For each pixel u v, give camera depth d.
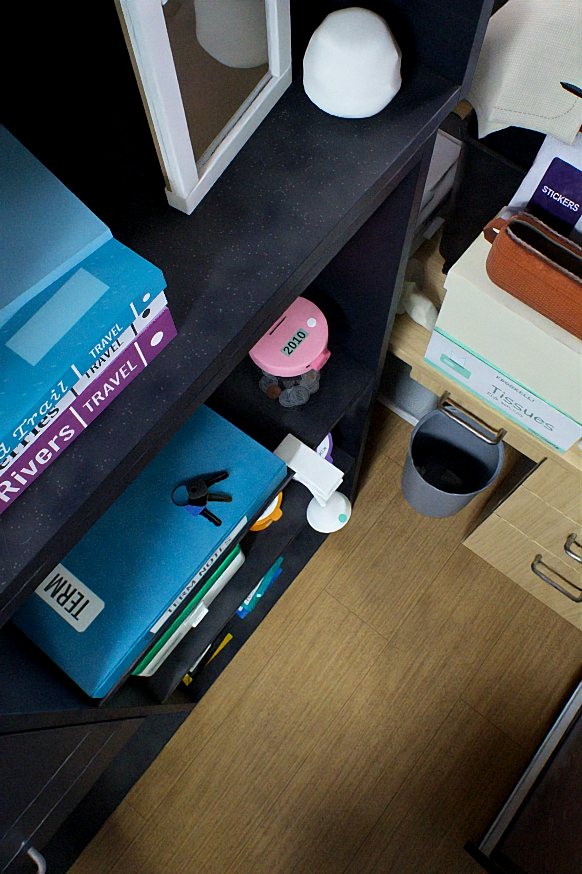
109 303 0.388
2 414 0.368
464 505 1.578
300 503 1.209
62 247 0.392
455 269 0.786
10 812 0.729
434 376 0.986
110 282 0.393
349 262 0.735
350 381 0.900
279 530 1.194
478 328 0.842
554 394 0.843
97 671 0.747
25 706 0.591
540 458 1.021
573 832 1.100
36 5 0.524
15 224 0.397
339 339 0.898
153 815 1.457
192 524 0.800
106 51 0.539
